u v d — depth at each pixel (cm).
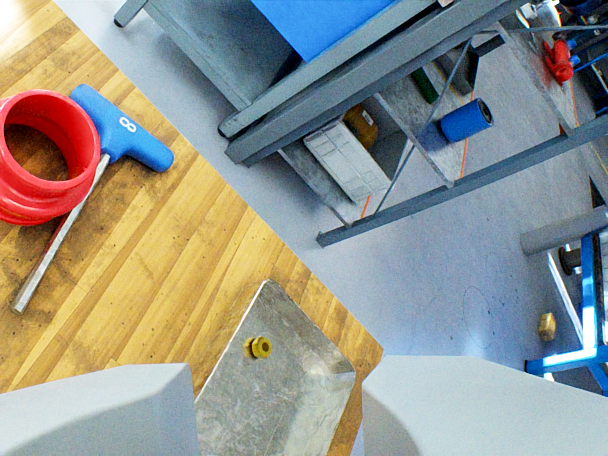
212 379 42.7
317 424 46.3
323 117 155.2
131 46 174.8
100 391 6.8
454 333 215.0
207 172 51.8
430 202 153.2
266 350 45.9
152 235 45.4
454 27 117.2
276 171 189.8
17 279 37.5
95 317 39.6
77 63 48.3
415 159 251.4
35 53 46.2
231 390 43.2
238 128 174.8
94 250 41.9
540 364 234.9
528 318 262.4
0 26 45.2
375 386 5.9
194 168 51.1
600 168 490.6
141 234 44.9
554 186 368.5
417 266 217.4
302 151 176.5
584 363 217.6
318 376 49.1
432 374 6.4
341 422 48.6
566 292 309.3
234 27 177.8
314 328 47.9
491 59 388.8
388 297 198.1
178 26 162.9
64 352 37.2
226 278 48.0
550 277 300.9
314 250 184.7
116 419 6.0
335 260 188.9
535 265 292.7
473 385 5.6
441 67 176.1
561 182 383.6
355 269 193.3
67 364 36.9
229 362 44.3
